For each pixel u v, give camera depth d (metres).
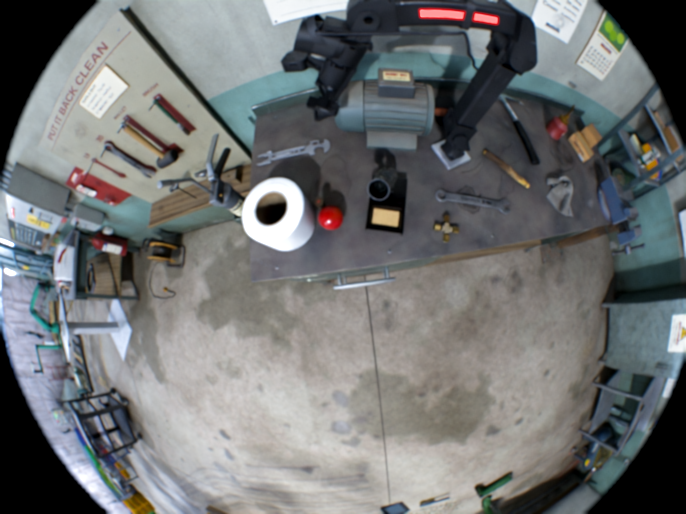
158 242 1.427
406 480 1.080
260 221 0.469
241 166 0.901
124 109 0.341
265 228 0.453
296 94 0.592
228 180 0.832
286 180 0.467
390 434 1.197
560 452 0.796
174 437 1.314
